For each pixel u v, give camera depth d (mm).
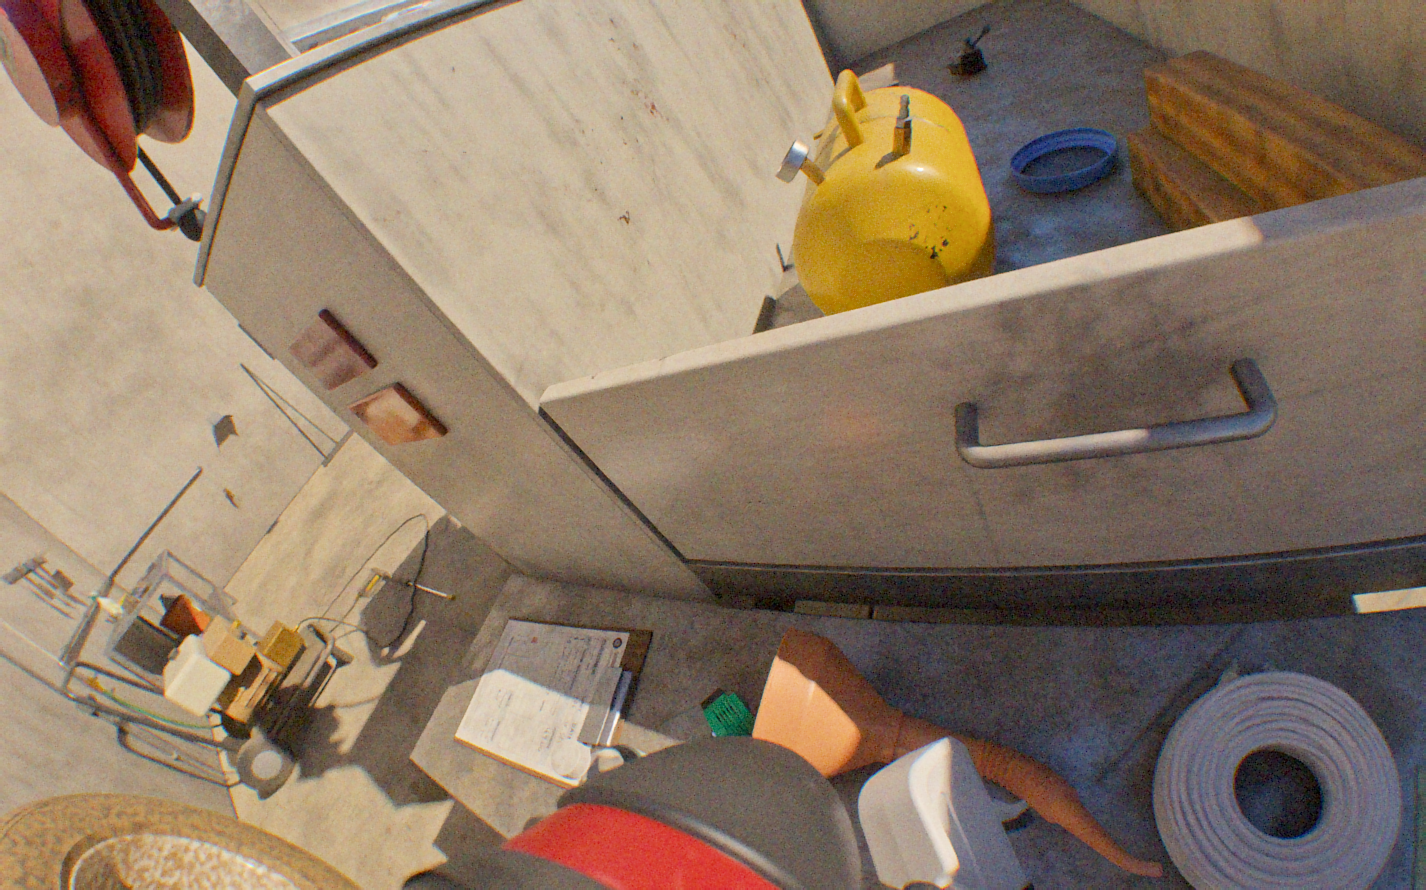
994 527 354
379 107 416
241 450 4900
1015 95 954
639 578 736
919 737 355
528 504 694
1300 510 207
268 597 3448
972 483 332
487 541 930
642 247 671
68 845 613
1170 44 662
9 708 1152
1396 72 200
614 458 511
